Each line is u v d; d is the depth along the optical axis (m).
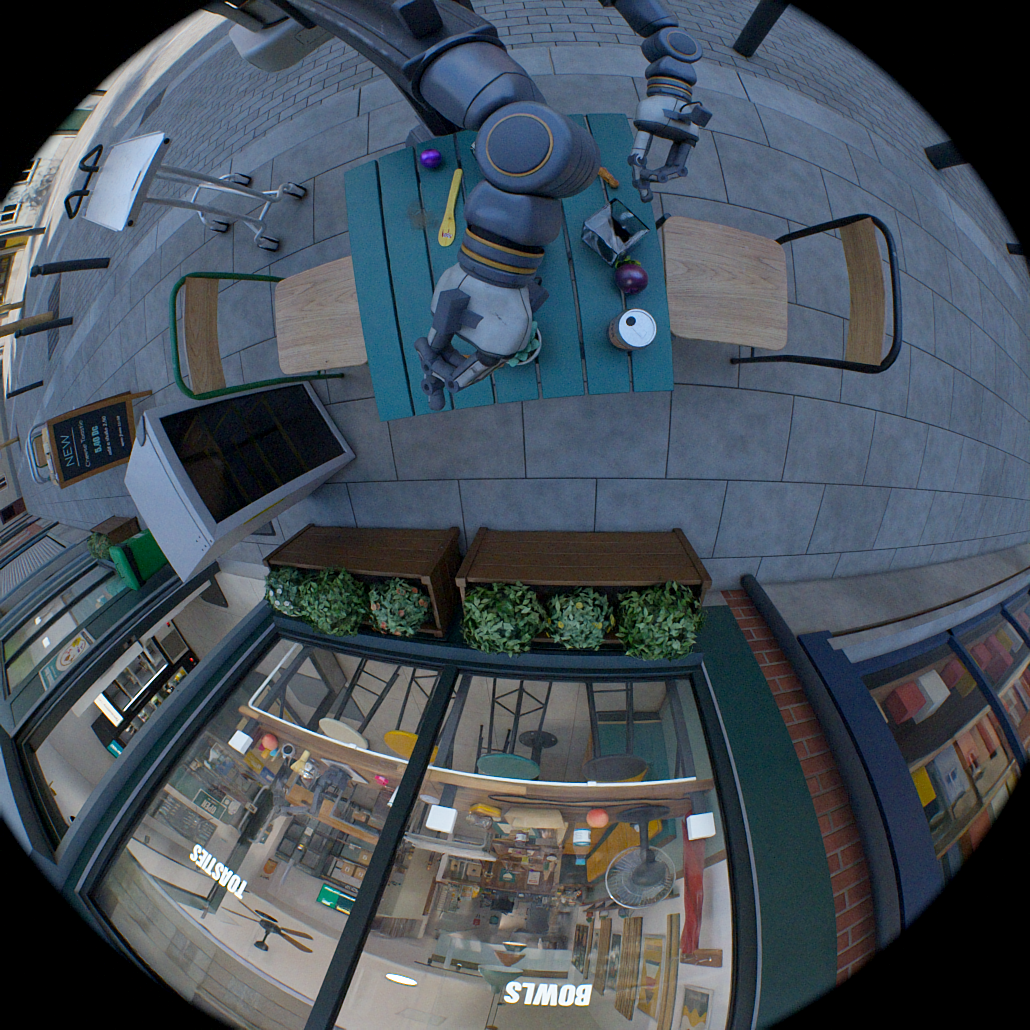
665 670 1.153
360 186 0.466
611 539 1.390
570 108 0.721
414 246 0.521
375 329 0.602
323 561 1.375
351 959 0.267
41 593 1.381
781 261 0.563
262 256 1.156
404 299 0.570
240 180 0.884
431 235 0.508
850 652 0.916
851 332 0.433
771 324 0.651
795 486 1.220
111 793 0.385
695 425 1.221
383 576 1.349
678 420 1.228
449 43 0.068
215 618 2.548
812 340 0.946
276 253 1.147
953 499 0.914
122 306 1.326
